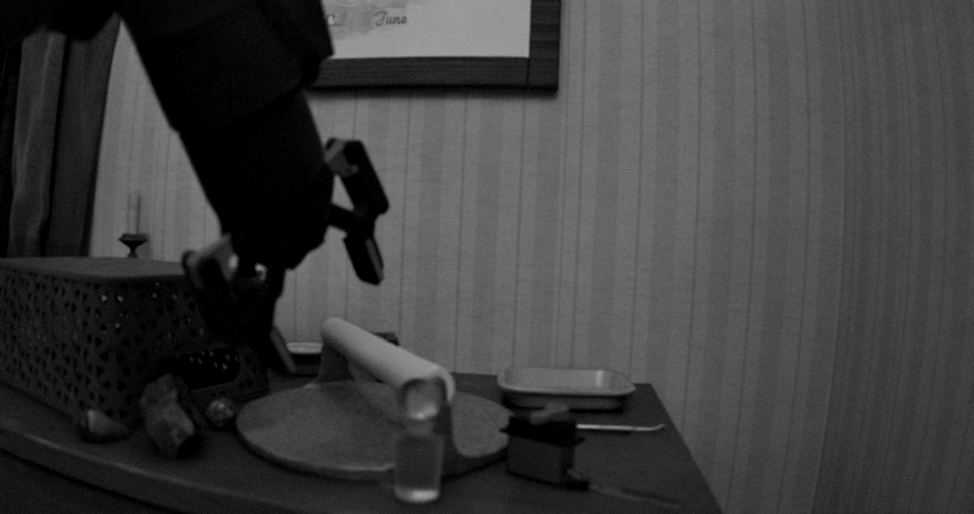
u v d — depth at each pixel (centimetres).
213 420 45.1
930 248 47.4
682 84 69.5
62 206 69.0
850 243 65.5
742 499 69.9
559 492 38.2
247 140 30.7
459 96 72.5
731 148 69.0
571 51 70.8
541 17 68.9
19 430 36.9
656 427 50.6
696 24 69.0
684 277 70.1
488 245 72.6
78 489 37.3
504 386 57.7
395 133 73.5
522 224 72.1
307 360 66.0
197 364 62.7
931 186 47.3
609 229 70.9
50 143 64.4
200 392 49.3
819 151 67.8
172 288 47.0
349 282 74.6
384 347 45.5
